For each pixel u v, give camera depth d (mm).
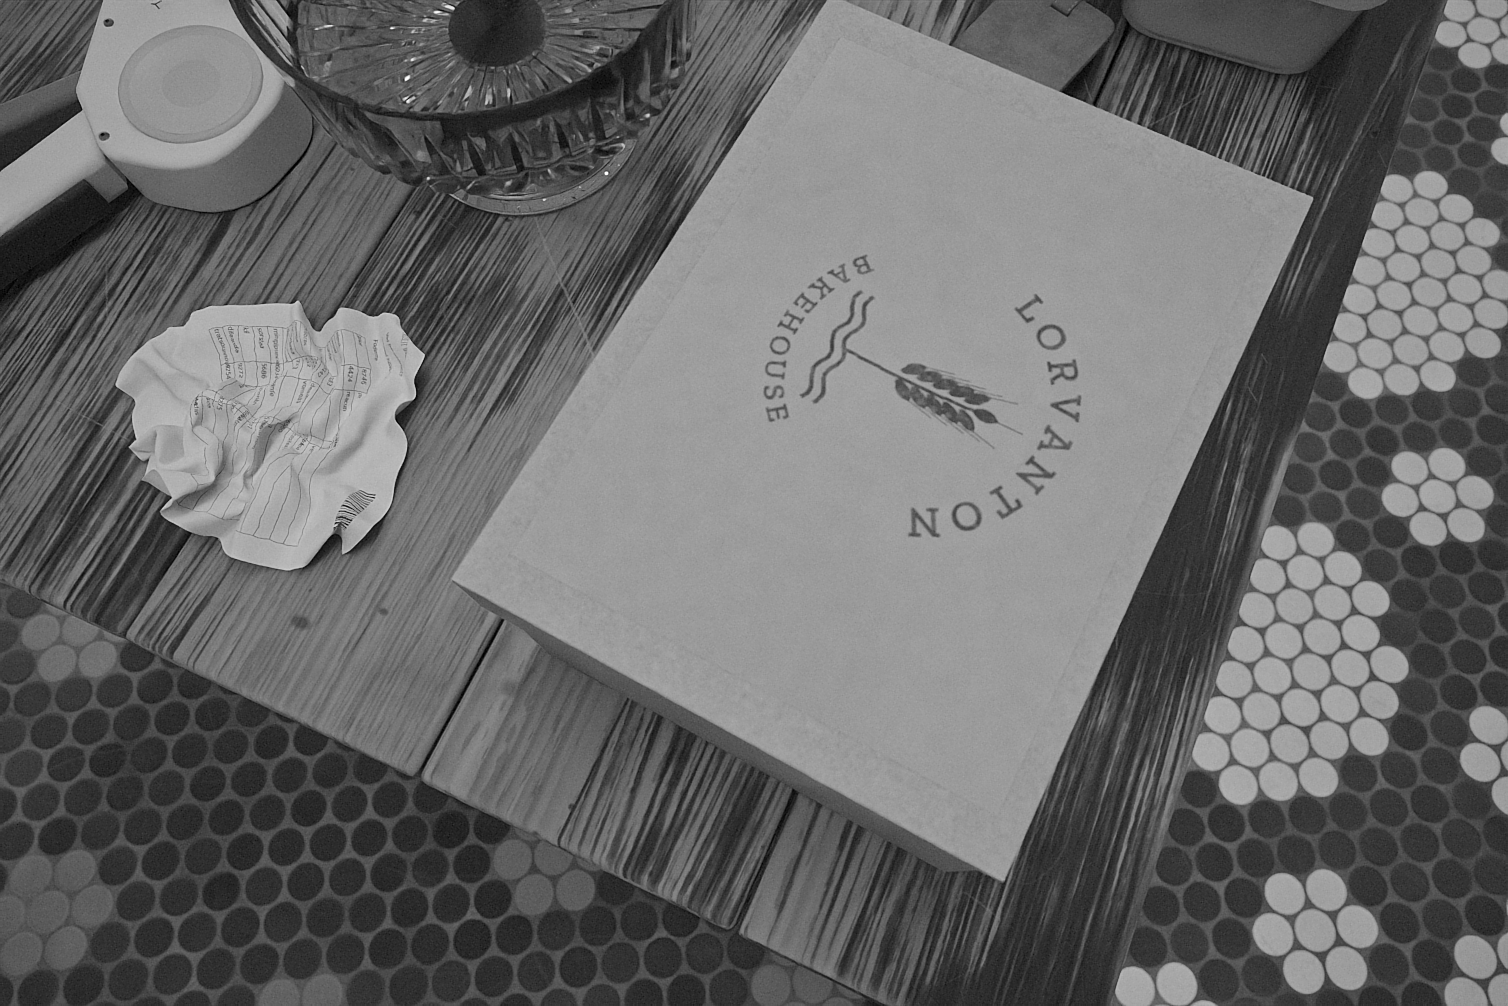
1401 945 1193
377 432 519
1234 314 394
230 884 1220
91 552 503
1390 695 1276
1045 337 391
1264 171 562
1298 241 549
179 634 491
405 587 497
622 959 1193
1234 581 495
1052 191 410
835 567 365
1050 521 370
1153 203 408
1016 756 345
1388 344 1417
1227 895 1209
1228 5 573
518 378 529
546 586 364
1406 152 1506
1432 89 1537
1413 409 1388
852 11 437
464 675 485
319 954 1197
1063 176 412
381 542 503
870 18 436
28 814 1246
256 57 539
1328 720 1268
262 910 1212
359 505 499
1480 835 1228
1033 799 342
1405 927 1199
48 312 541
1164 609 491
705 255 402
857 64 429
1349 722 1267
